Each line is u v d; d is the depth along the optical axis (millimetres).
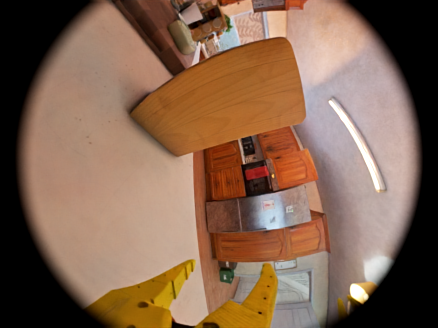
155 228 102
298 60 1107
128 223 74
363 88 395
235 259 1360
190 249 141
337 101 775
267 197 1507
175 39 158
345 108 693
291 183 1484
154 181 124
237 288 1974
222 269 1581
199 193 1830
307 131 1734
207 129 129
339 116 825
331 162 1180
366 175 561
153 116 106
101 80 62
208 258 1424
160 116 107
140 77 117
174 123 118
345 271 565
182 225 147
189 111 106
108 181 69
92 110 58
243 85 83
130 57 95
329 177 1268
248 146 2200
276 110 104
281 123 119
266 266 53
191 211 180
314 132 1500
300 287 1354
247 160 1964
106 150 71
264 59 61
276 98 91
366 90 374
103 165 67
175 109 102
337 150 1007
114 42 64
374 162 450
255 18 846
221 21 339
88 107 54
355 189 719
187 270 56
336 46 428
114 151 80
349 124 676
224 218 1642
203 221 1684
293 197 1344
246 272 1582
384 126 310
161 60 168
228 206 1693
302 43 815
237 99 96
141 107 94
